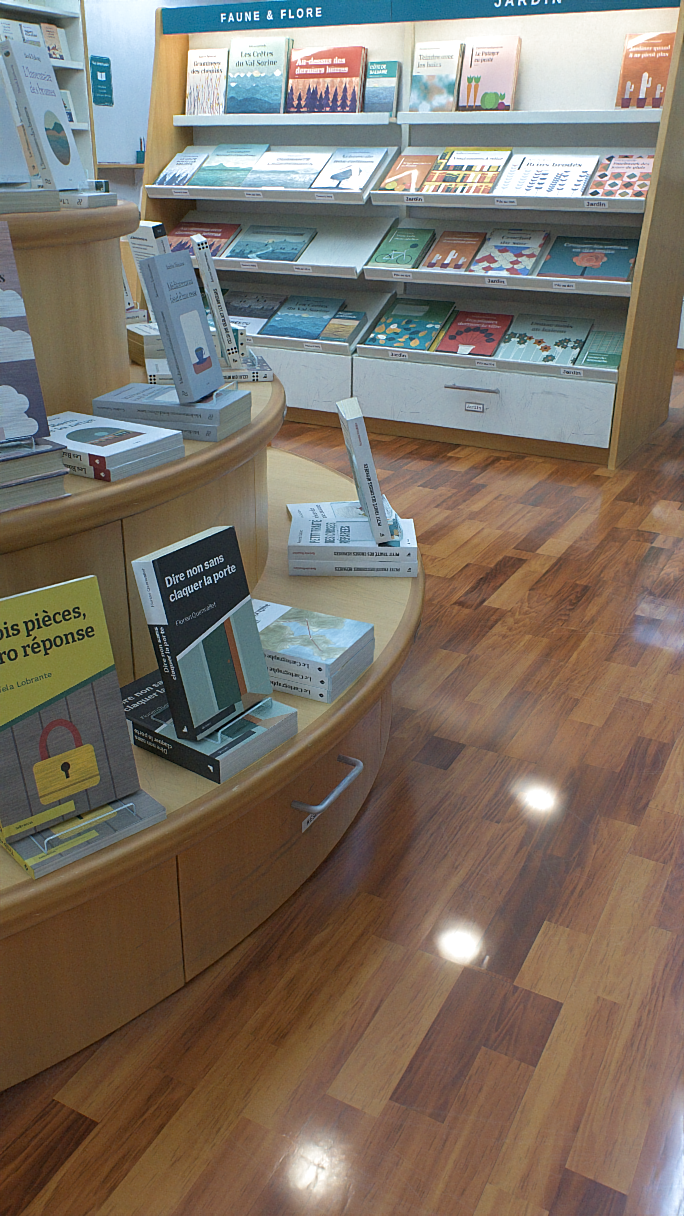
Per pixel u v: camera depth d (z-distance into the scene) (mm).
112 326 1596
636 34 3241
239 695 1197
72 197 1435
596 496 3098
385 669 1410
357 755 1508
